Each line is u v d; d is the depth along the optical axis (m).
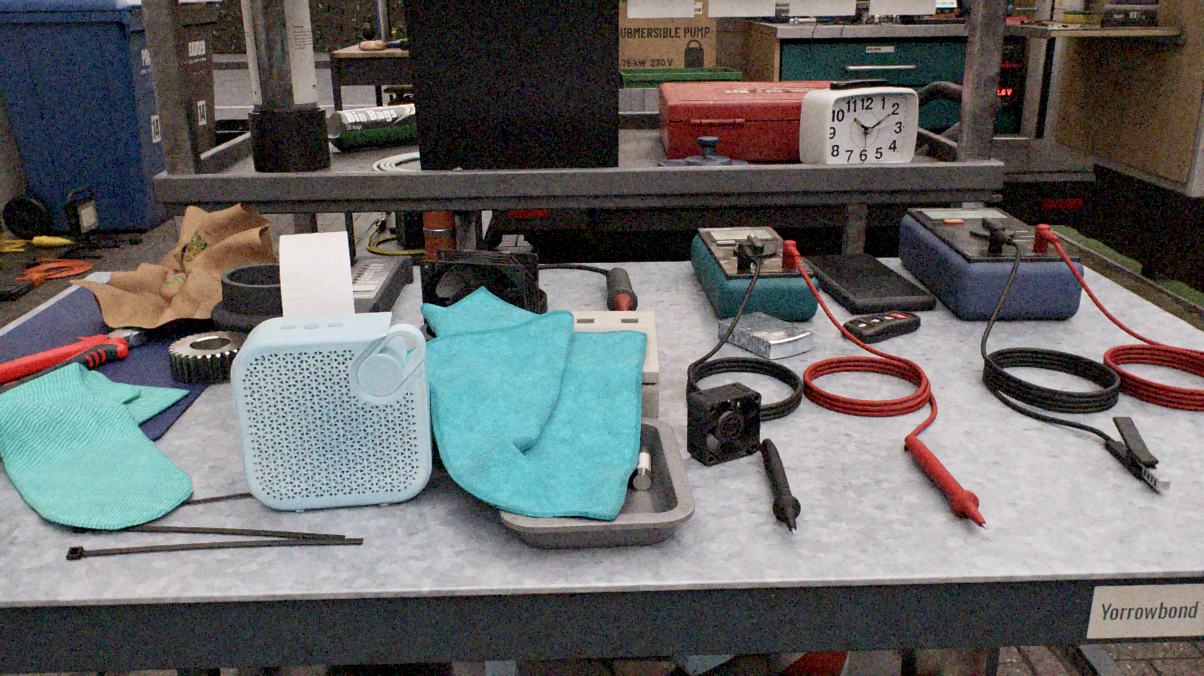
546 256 4.276
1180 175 2.513
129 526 0.548
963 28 3.304
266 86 1.216
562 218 3.312
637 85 3.401
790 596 0.503
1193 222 3.531
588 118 1.160
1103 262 4.071
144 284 0.903
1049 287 0.849
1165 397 0.688
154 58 1.060
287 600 0.496
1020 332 0.838
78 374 0.694
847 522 0.548
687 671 1.400
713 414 0.609
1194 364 0.745
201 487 0.595
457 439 0.577
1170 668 1.690
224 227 0.886
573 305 0.922
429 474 0.567
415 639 0.505
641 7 1.075
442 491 0.587
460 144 1.171
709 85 1.443
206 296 0.848
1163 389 0.688
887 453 0.628
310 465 0.555
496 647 0.508
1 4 4.308
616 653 0.511
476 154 1.178
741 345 0.808
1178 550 0.518
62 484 0.593
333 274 0.649
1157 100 2.606
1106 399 0.682
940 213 0.999
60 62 4.422
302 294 0.640
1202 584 0.508
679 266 1.044
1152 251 3.785
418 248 3.804
